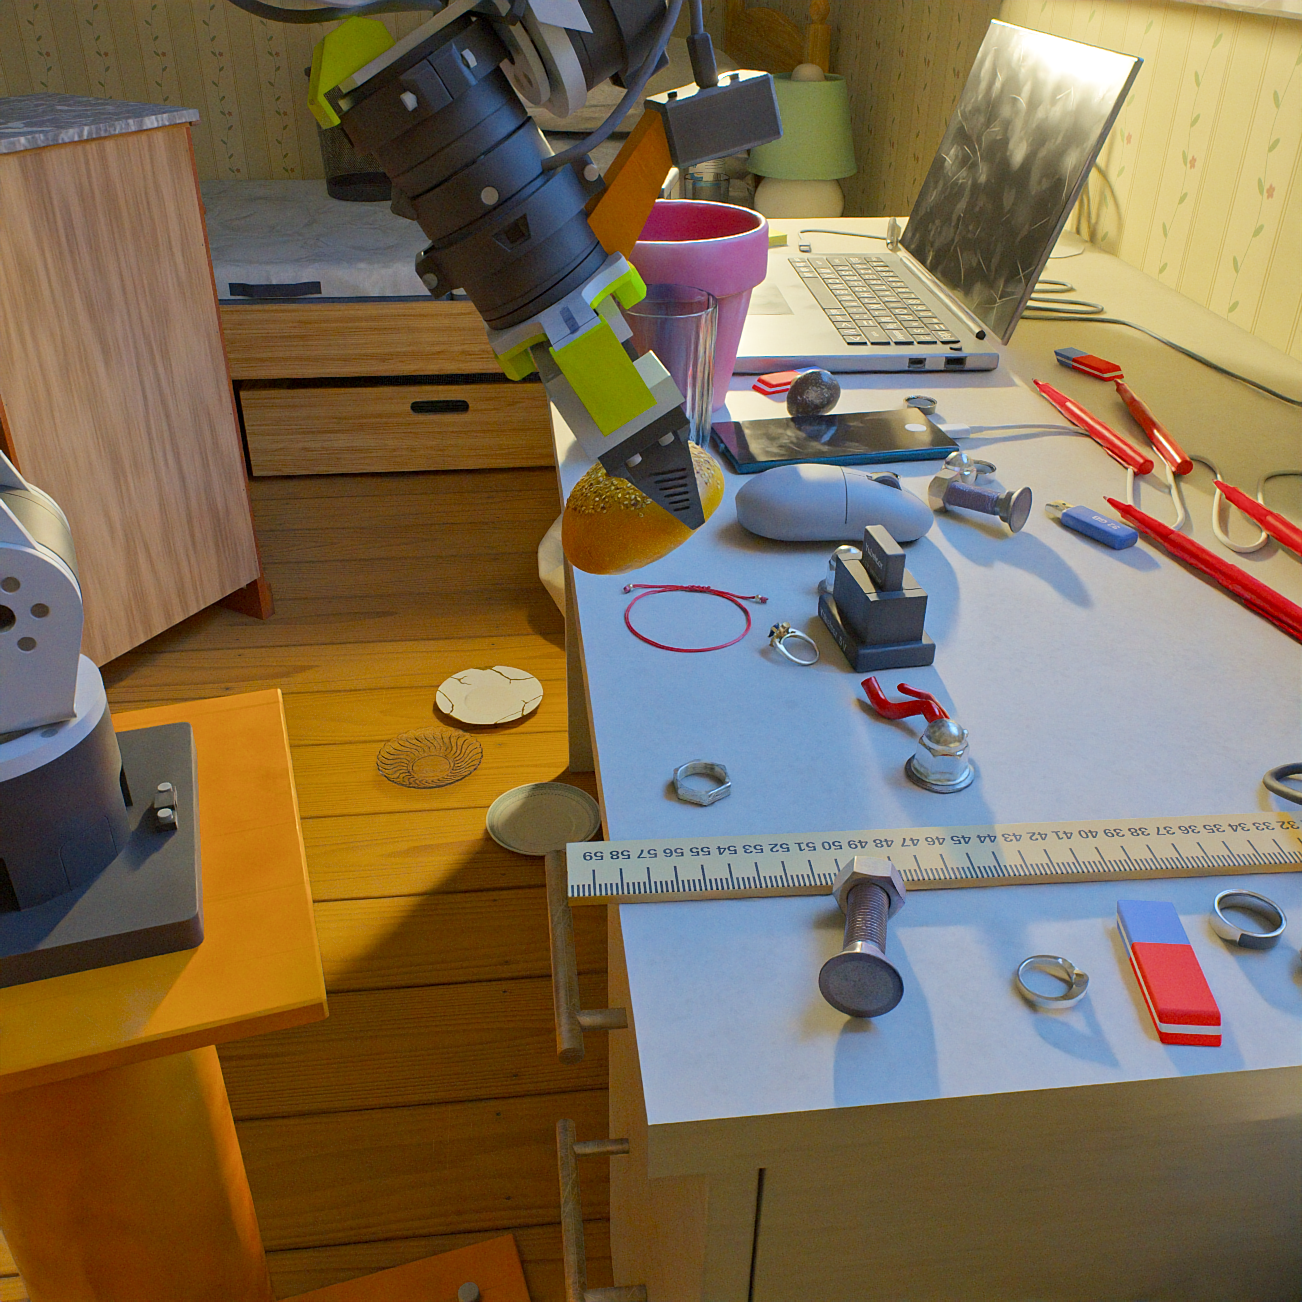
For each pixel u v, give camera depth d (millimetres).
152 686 1927
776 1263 433
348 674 1964
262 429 2533
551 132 2587
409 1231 1147
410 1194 1179
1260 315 1053
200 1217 607
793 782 515
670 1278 547
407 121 427
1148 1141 423
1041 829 482
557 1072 1304
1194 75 1134
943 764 507
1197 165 1136
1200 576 677
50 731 472
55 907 488
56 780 474
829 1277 441
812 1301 448
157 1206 580
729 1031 401
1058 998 409
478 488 2587
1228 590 664
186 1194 593
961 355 957
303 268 2379
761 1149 382
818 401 857
